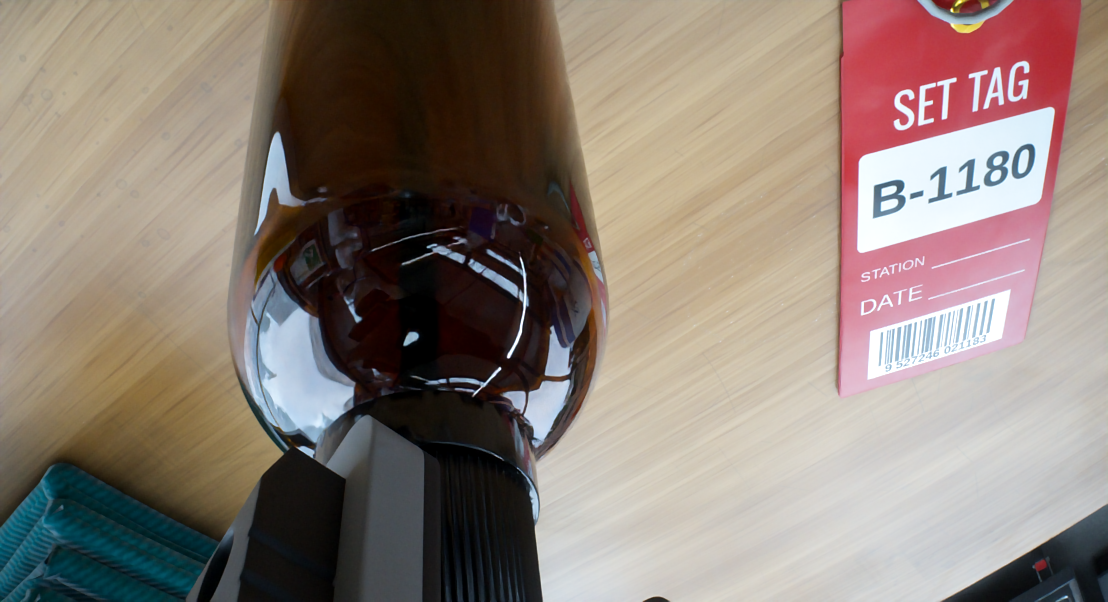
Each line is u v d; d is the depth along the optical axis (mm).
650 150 215
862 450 302
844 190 227
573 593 335
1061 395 301
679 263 238
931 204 233
